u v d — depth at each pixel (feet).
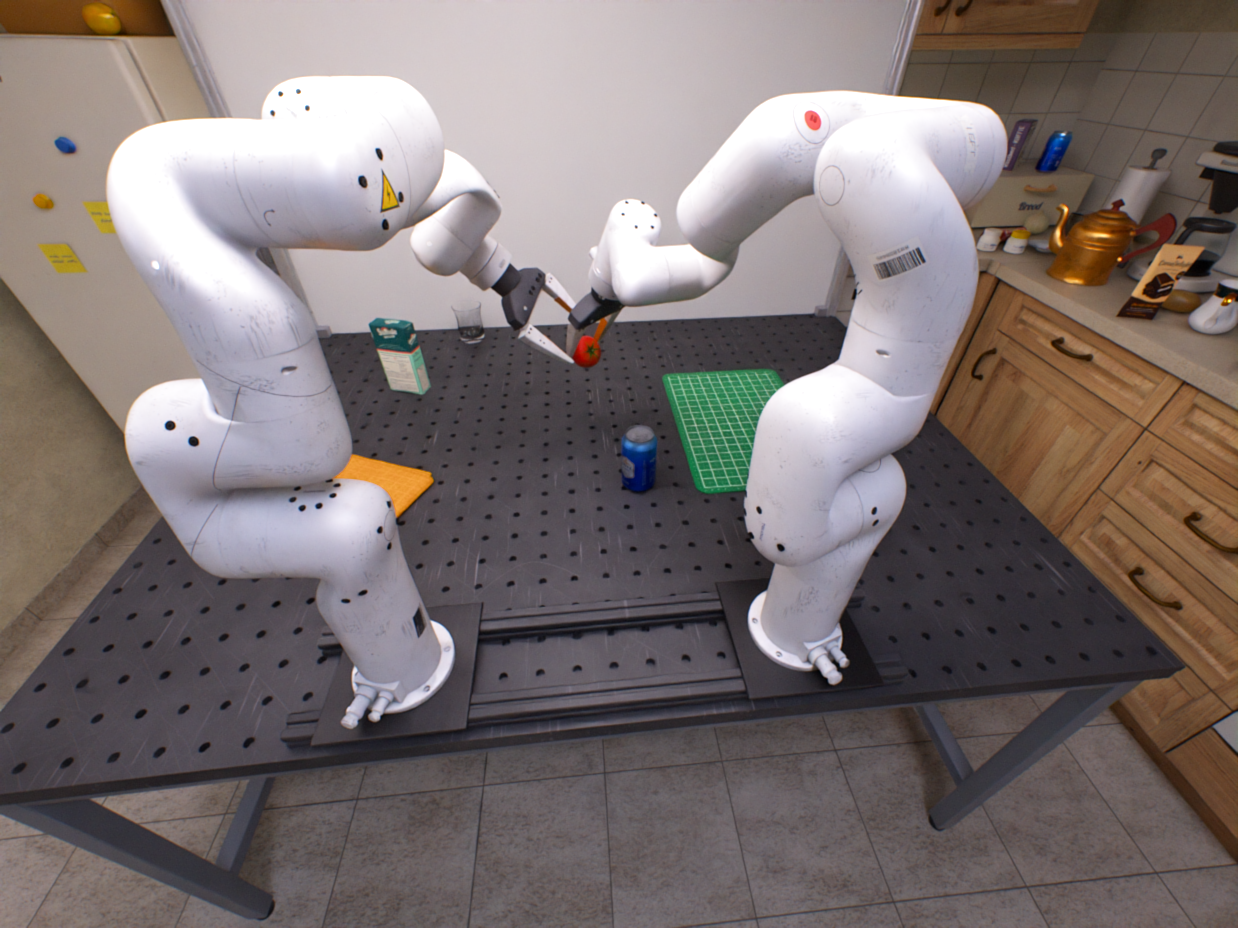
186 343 1.196
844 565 1.845
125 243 1.110
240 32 3.541
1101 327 4.331
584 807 4.113
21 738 2.114
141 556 2.836
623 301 2.267
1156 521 4.077
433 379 4.289
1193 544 3.842
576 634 2.493
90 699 2.234
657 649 2.411
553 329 5.023
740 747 4.460
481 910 3.637
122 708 2.204
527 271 2.839
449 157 1.997
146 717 2.175
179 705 2.212
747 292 5.103
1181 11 5.357
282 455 1.352
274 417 1.301
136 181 1.107
